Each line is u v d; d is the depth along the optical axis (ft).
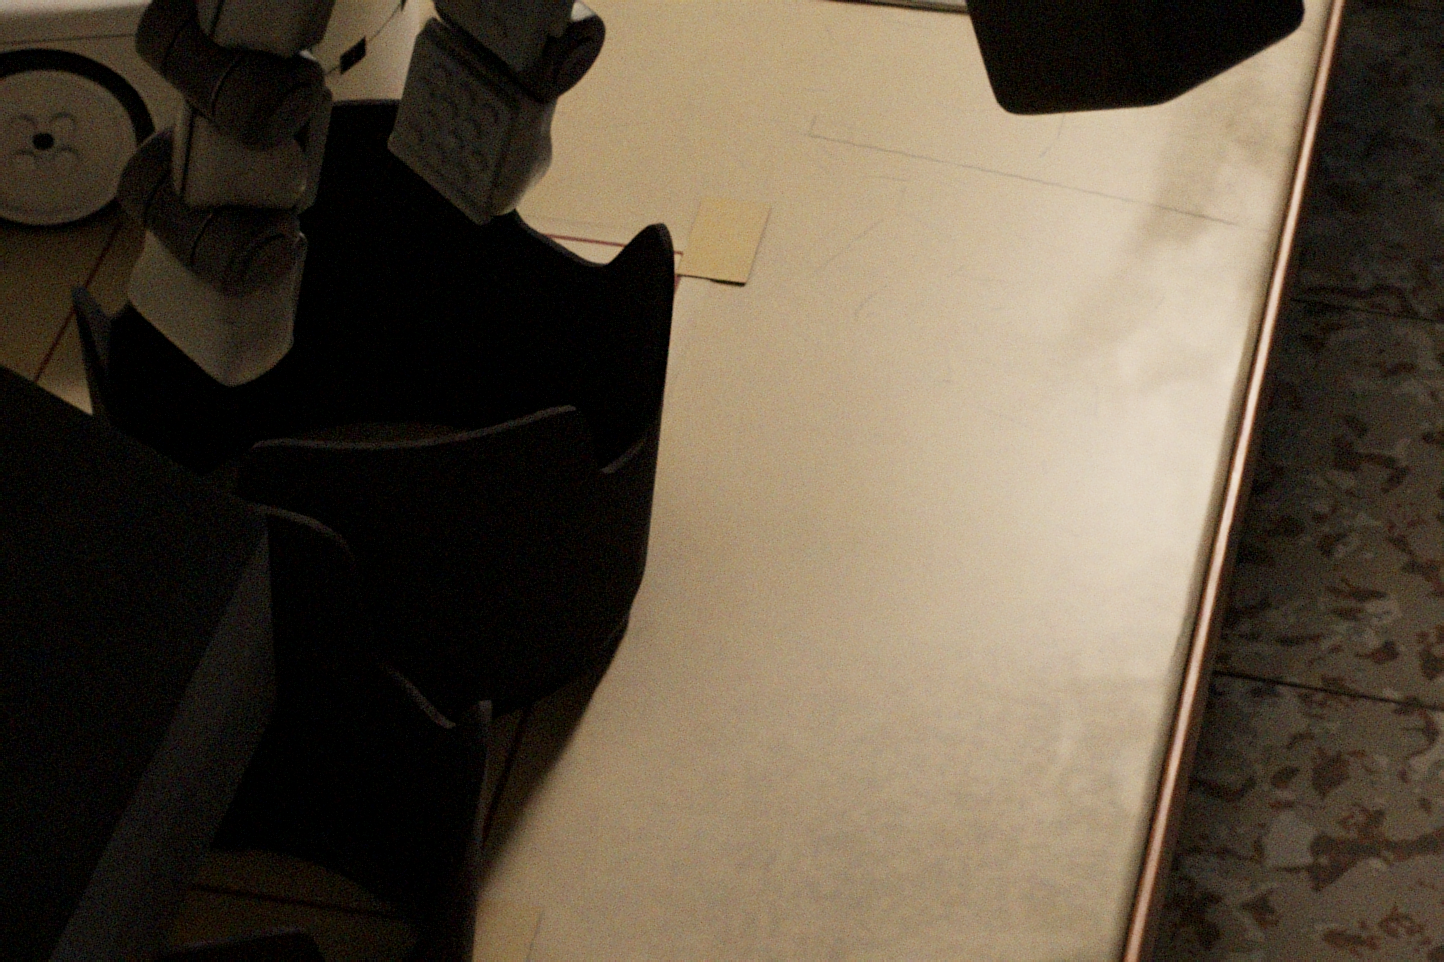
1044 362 2.680
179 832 1.135
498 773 2.361
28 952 1.037
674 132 2.877
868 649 2.455
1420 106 7.514
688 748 2.383
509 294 2.546
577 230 2.780
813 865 2.311
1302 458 6.698
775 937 2.266
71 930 1.052
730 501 2.561
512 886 2.292
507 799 2.344
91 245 2.753
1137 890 2.315
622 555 2.398
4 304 2.699
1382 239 7.184
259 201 1.603
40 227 2.756
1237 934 5.846
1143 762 2.384
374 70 2.772
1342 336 6.960
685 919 2.275
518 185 1.758
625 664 2.439
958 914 2.283
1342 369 6.888
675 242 2.772
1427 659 6.319
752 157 2.856
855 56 2.959
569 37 1.706
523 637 2.359
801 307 2.721
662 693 2.420
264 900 2.276
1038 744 2.394
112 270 2.732
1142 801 2.359
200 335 1.664
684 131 2.879
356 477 2.242
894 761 2.379
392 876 2.247
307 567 2.193
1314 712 6.217
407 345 2.585
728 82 2.928
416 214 2.532
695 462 2.590
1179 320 2.720
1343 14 3.039
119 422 2.322
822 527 2.543
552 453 2.278
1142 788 2.367
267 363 1.684
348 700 2.227
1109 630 2.474
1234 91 2.935
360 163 2.511
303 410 2.587
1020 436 2.619
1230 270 2.765
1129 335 2.706
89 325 2.321
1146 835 2.343
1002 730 2.402
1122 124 2.899
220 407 2.559
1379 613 6.400
